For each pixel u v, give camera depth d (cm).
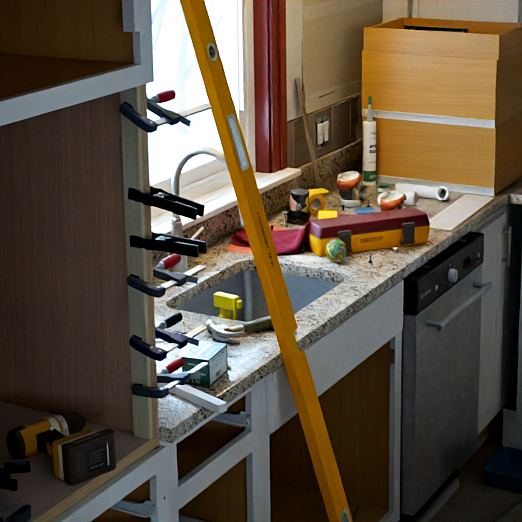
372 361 423.8
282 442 448.2
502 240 489.6
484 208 469.1
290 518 428.0
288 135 475.1
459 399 460.0
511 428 519.4
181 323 362.8
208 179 442.2
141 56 274.1
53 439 284.5
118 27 277.5
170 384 293.5
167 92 290.4
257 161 468.5
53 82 257.2
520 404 507.5
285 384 347.9
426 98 490.4
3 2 291.2
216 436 347.0
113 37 278.7
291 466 448.6
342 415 434.0
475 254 457.1
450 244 440.0
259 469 344.3
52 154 293.8
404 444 429.0
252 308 422.6
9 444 287.7
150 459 293.8
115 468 285.5
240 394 331.0
